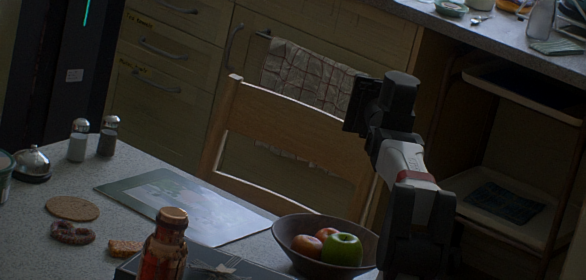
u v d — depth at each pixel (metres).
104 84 4.183
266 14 4.643
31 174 3.127
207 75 4.803
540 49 4.233
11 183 3.115
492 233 4.447
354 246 2.992
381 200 4.569
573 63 4.211
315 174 4.660
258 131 3.589
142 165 3.336
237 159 4.799
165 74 4.876
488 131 4.814
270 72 4.608
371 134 2.564
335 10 4.527
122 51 4.948
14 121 4.129
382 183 4.536
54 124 4.137
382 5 4.417
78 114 4.169
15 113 4.123
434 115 4.472
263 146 4.704
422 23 4.361
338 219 3.138
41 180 3.139
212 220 3.150
